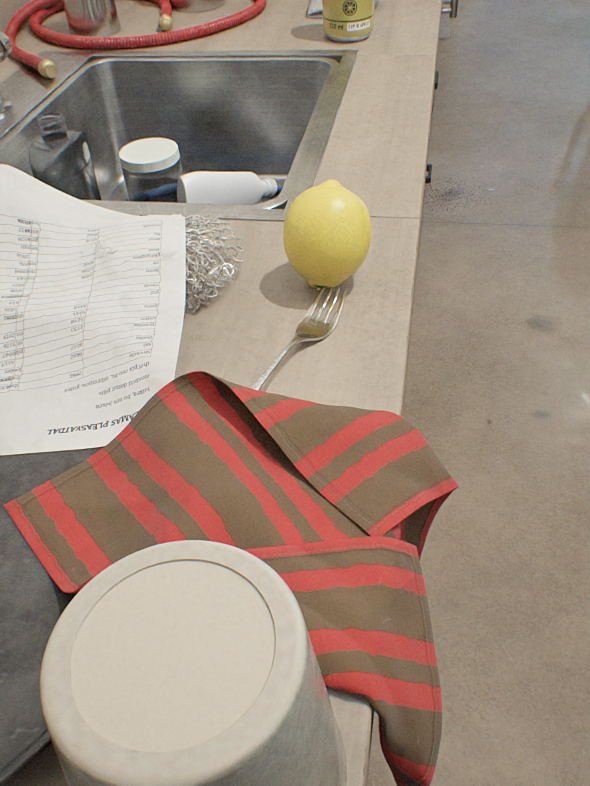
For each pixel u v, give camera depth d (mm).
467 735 1178
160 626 219
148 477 380
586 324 1947
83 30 1003
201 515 346
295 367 462
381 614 329
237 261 560
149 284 490
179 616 221
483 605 1349
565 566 1400
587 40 3619
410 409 1746
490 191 2525
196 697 202
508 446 1639
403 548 363
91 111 942
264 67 914
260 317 504
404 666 324
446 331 1960
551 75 3299
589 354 1856
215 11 1078
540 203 2443
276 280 537
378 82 824
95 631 219
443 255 2240
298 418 394
